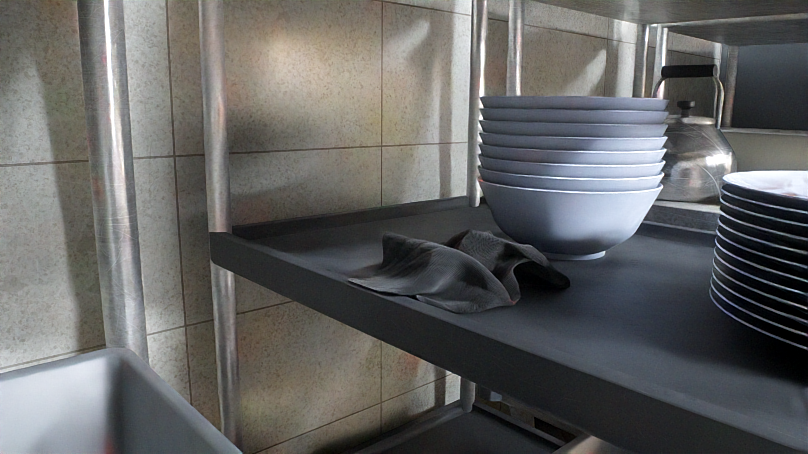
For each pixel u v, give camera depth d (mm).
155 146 648
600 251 599
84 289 621
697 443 269
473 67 878
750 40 1397
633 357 365
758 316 355
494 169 590
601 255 614
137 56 621
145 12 619
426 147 922
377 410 937
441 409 961
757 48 1545
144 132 638
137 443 467
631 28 1277
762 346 382
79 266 614
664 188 913
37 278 589
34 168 572
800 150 1164
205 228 702
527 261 475
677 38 1429
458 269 450
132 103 625
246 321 757
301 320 814
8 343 579
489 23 975
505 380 353
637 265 582
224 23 679
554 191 542
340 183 823
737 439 256
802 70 1474
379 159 863
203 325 718
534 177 548
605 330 410
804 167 1165
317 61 769
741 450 255
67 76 579
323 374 854
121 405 492
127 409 483
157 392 431
